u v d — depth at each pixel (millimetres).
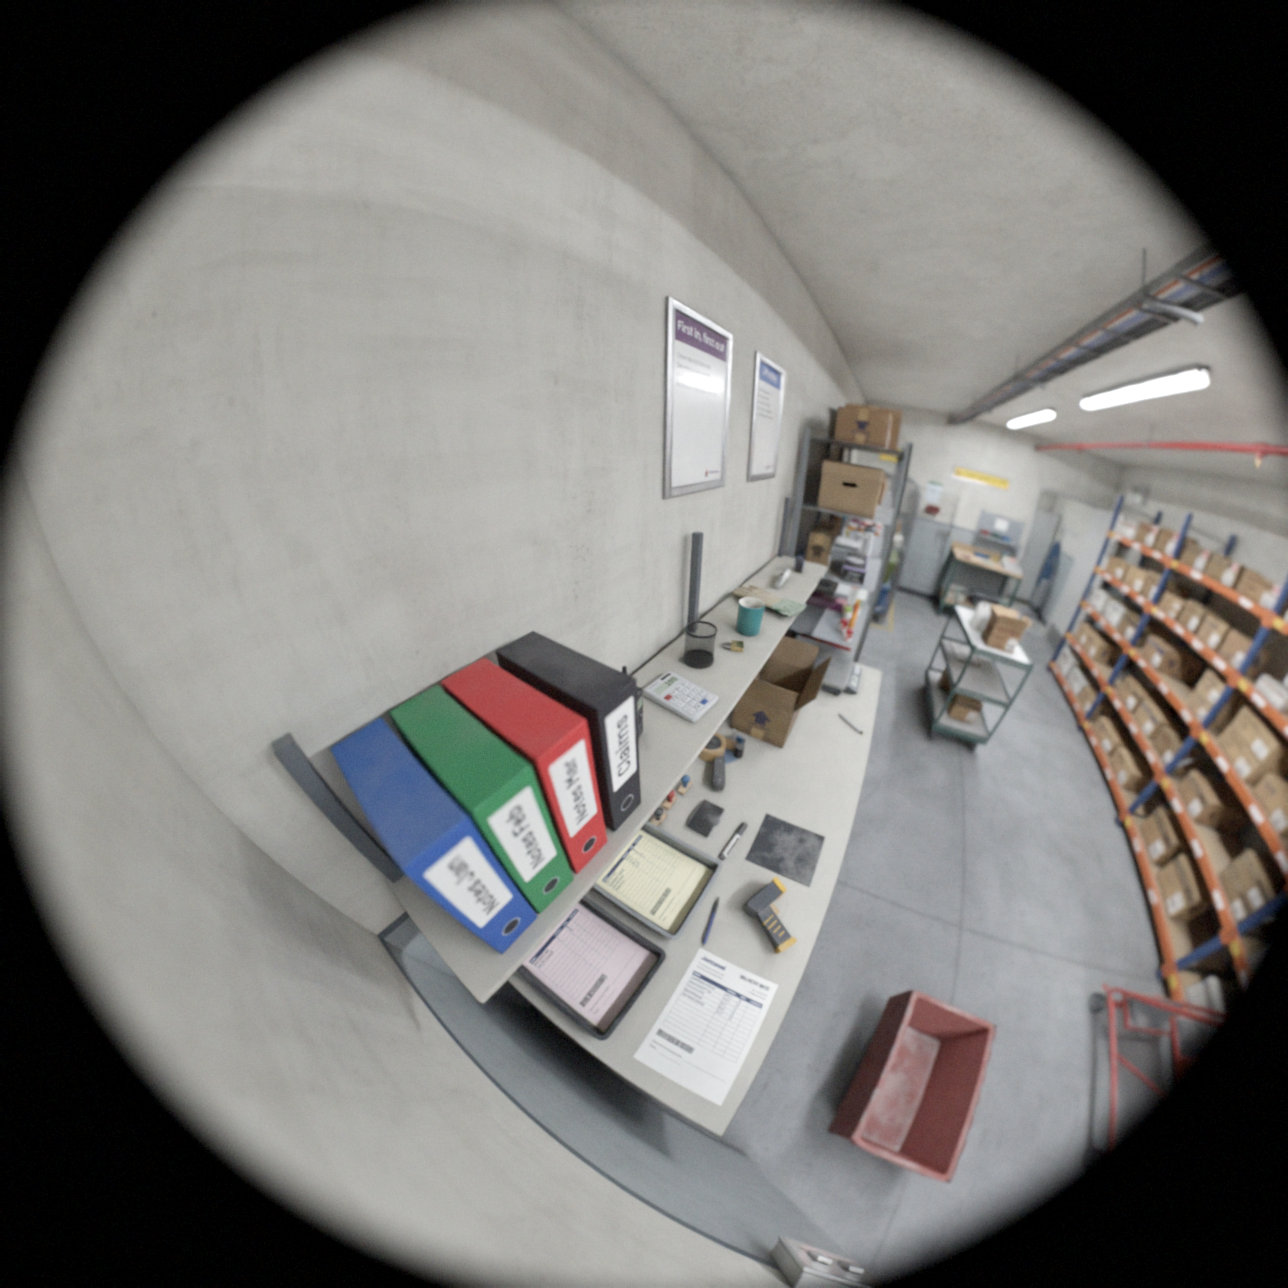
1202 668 1159
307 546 282
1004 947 1066
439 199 218
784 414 1373
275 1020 107
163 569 161
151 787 132
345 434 277
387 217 192
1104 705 2096
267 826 281
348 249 184
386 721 416
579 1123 314
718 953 699
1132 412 1086
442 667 476
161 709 173
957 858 1558
